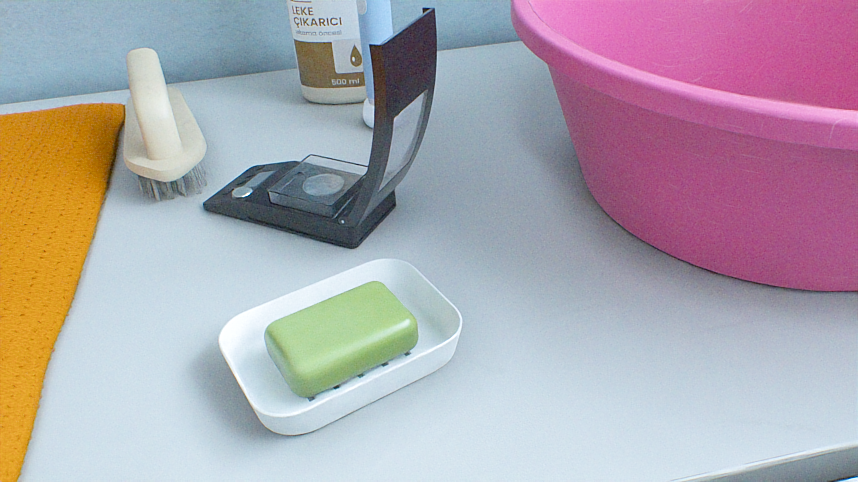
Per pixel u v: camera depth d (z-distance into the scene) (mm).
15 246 501
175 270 488
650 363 398
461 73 741
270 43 768
